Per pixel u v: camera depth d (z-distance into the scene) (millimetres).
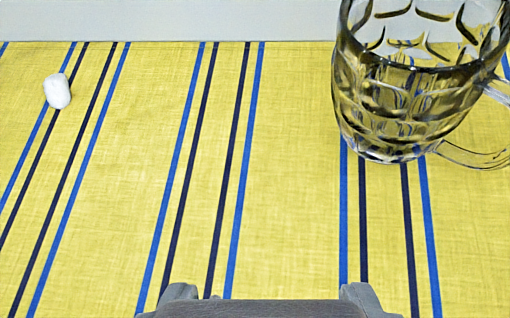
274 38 392
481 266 272
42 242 314
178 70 389
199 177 328
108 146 353
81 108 378
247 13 369
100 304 285
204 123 355
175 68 391
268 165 327
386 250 284
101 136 359
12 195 338
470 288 266
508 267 270
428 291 268
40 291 294
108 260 301
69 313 284
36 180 343
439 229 288
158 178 332
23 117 379
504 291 263
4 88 401
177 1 366
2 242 317
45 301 290
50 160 352
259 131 345
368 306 133
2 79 407
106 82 391
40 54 420
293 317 59
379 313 127
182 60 395
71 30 411
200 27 390
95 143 356
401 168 314
